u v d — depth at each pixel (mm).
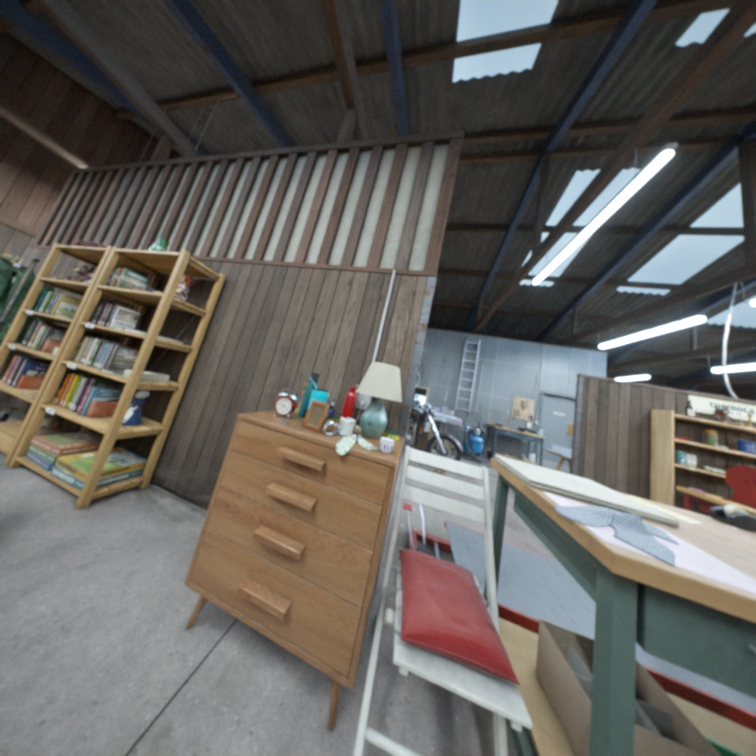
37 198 3293
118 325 1418
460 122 3239
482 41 2266
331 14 1302
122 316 1428
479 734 627
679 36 2114
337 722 591
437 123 3327
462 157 3696
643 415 2420
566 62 2403
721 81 2391
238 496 739
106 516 1079
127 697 555
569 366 5042
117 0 2408
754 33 2033
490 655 451
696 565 387
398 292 1278
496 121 3183
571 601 1000
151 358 1620
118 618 704
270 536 661
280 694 618
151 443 1452
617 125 2894
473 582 624
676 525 568
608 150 3156
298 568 647
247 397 1357
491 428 4961
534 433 4587
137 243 2003
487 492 825
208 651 674
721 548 496
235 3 2291
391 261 1373
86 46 1709
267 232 1633
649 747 468
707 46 1179
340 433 828
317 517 666
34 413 1312
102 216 2241
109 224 2177
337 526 648
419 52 2445
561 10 2047
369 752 553
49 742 473
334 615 600
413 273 1274
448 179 1370
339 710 613
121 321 1428
